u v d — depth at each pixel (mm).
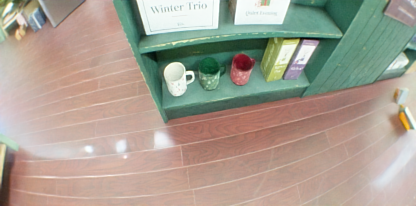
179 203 557
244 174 612
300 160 636
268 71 630
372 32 442
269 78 649
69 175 554
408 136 678
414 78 984
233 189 586
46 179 523
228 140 670
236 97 643
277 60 565
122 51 871
